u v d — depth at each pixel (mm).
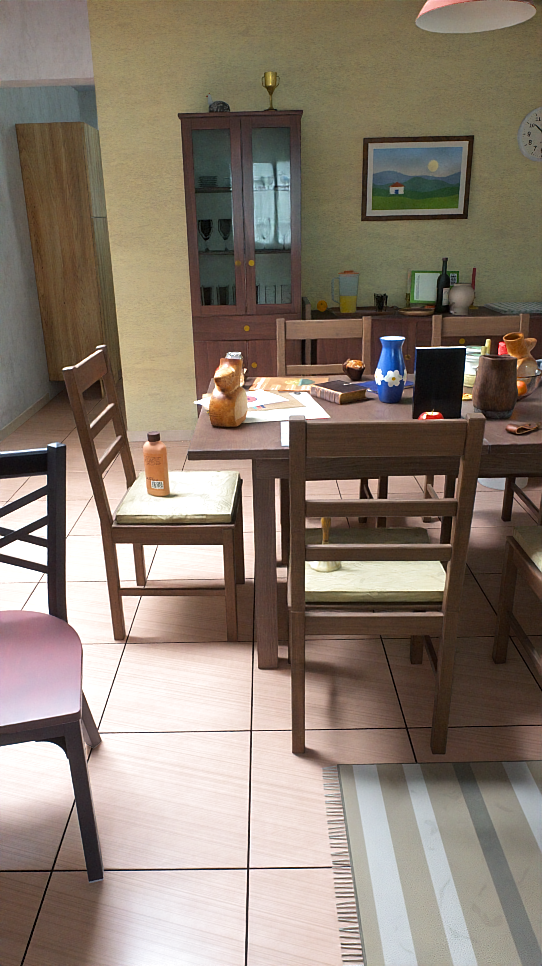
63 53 3642
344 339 3739
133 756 1791
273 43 3623
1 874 1468
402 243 3990
